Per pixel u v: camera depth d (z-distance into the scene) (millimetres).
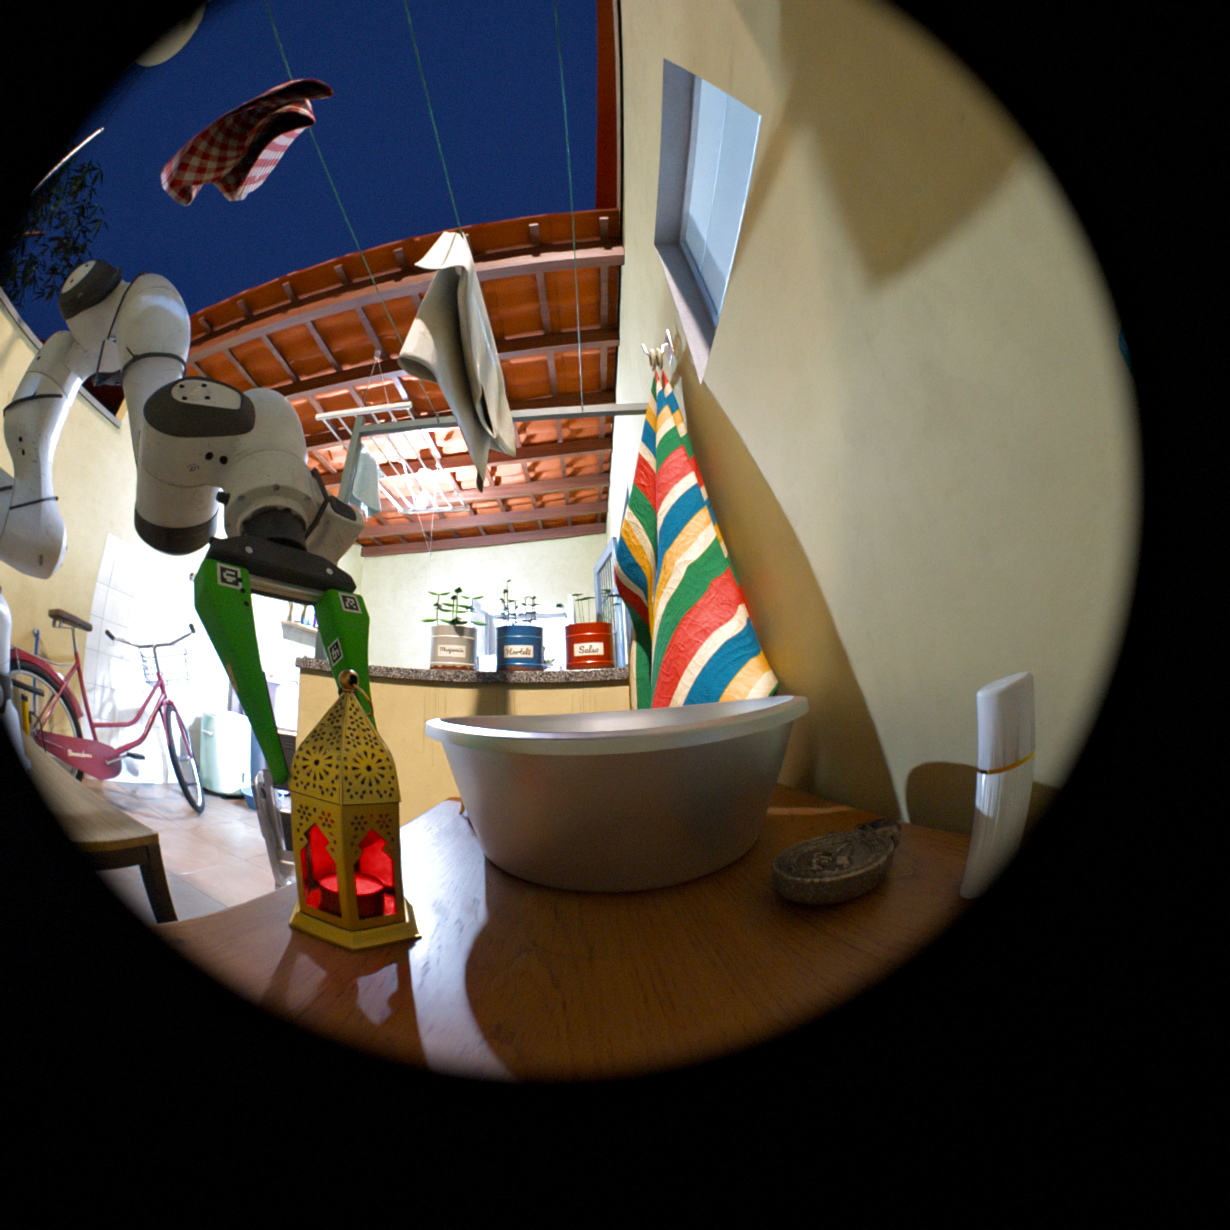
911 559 283
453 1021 71
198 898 622
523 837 236
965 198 151
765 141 407
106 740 1243
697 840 215
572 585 4775
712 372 826
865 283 306
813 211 359
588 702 956
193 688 2127
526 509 4558
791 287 453
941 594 240
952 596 227
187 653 1953
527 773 240
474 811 275
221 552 232
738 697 494
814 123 292
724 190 777
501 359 2615
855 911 108
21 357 900
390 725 955
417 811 847
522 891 218
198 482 303
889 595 312
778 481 565
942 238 191
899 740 261
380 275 1943
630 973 111
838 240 330
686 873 209
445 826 366
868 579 349
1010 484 170
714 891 189
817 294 397
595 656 1006
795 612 511
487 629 3959
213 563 222
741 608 621
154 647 1591
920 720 239
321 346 2266
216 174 364
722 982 89
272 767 171
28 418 255
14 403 232
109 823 194
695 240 1056
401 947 128
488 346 1002
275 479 301
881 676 309
